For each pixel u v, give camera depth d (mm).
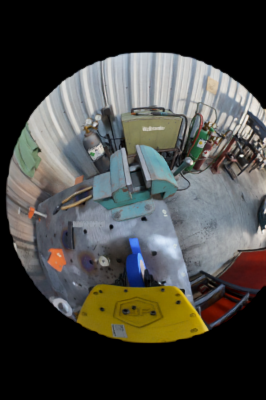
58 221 227
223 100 385
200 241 1017
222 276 571
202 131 739
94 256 199
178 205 1221
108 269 186
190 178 1415
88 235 223
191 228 1093
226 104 419
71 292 101
